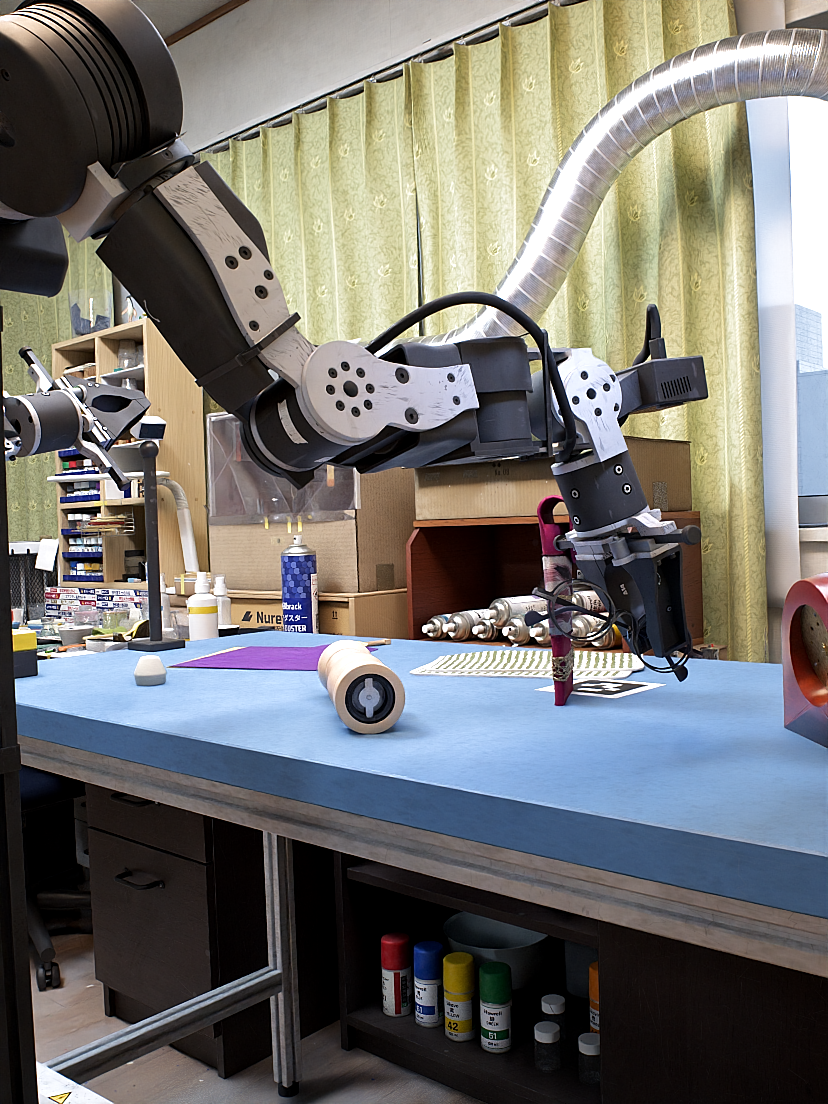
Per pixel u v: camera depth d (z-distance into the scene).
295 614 1.871
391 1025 1.746
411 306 2.348
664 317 1.865
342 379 0.575
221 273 0.550
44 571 2.828
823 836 0.519
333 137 2.434
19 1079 0.664
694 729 0.794
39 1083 0.838
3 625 0.657
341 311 2.419
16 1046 0.664
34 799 2.086
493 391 0.657
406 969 1.783
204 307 0.549
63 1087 0.832
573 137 2.021
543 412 0.720
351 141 2.433
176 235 0.545
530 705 0.925
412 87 2.245
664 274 1.863
